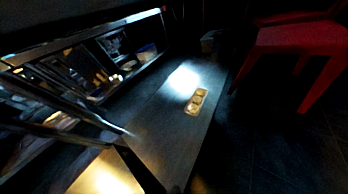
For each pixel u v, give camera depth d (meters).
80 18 0.252
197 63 0.933
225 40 0.929
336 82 0.586
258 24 0.736
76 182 0.432
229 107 0.690
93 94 1.110
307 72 0.704
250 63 0.526
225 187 0.409
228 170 0.447
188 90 0.681
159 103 0.670
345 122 0.438
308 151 0.409
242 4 0.934
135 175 0.402
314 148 0.410
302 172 0.372
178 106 0.599
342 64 0.330
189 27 1.419
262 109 0.607
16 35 0.183
